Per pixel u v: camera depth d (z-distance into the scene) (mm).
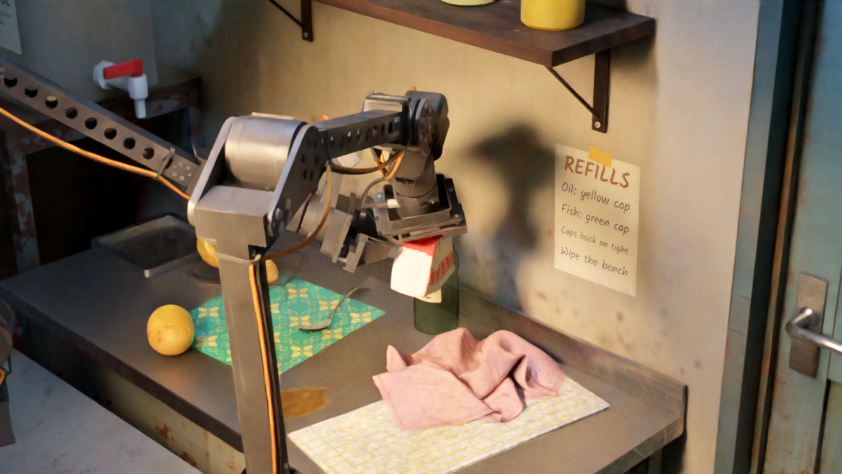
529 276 2052
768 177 1704
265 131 1264
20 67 1670
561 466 1798
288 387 1982
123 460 1806
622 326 1947
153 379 2004
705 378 1866
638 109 1805
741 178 1721
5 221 2710
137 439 1851
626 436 1861
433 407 1912
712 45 1691
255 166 1263
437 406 1911
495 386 1934
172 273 2319
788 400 1855
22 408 1923
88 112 1696
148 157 1771
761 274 1769
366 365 2037
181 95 2484
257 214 1210
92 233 2868
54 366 2281
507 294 2100
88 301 2228
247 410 1330
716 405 1867
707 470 1916
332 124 1429
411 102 1640
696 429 1907
